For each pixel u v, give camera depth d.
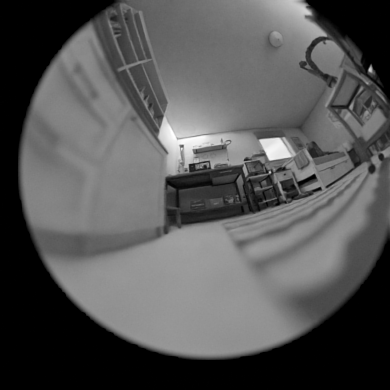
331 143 1.719
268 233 0.327
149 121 0.955
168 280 0.127
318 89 1.374
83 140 0.167
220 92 1.769
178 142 2.790
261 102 2.033
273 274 0.099
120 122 0.347
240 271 0.145
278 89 1.669
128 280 0.092
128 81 0.509
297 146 2.456
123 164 0.372
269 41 0.726
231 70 1.352
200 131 2.735
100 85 0.188
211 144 2.475
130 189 0.395
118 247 0.256
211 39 0.818
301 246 0.142
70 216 0.094
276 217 0.570
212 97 1.858
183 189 2.100
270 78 1.449
